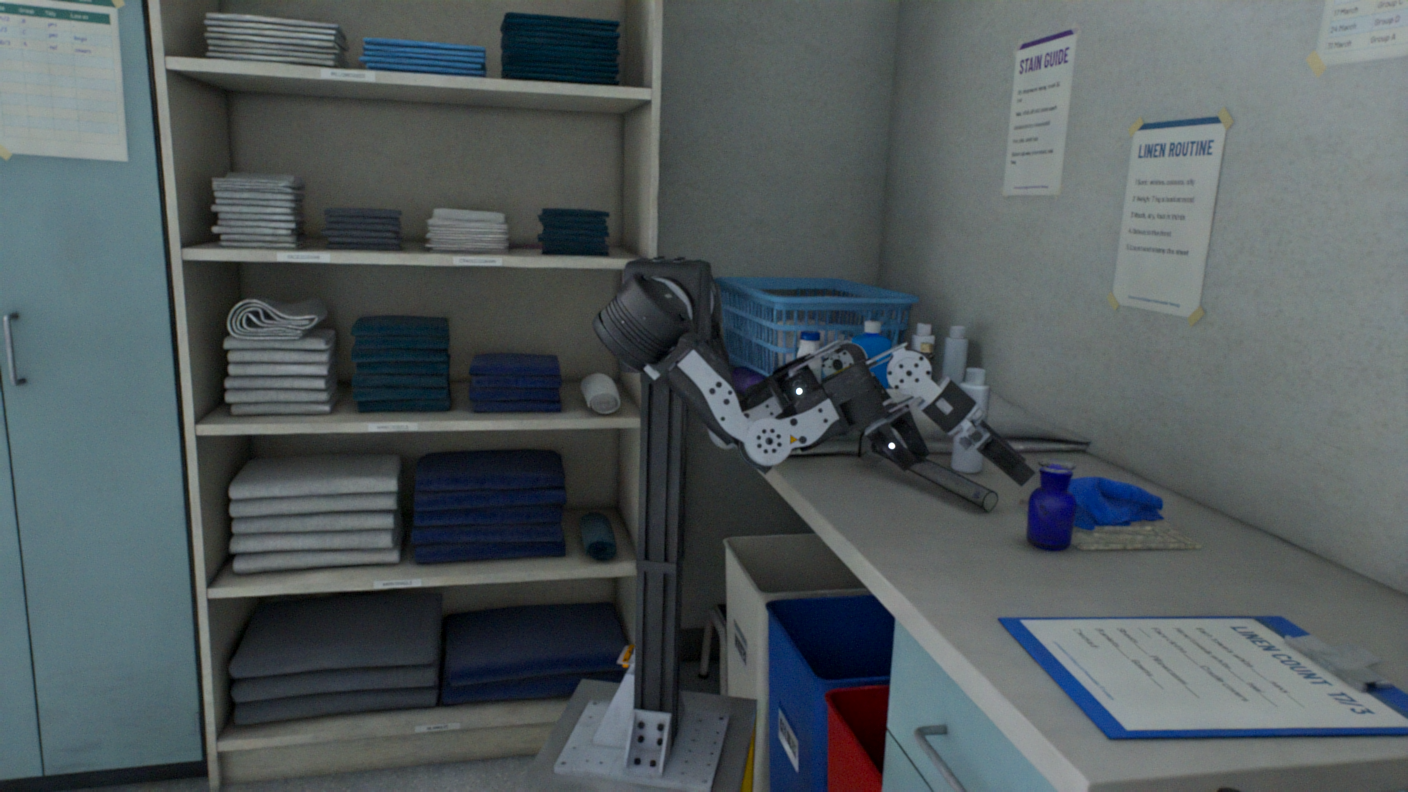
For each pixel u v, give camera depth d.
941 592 1.097
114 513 1.979
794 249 2.616
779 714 1.839
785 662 1.781
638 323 1.190
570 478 2.613
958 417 1.232
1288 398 1.313
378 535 2.175
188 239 1.951
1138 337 1.610
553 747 1.519
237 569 2.119
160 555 2.014
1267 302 1.347
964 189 2.191
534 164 2.423
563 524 2.507
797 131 2.551
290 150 2.301
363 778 2.208
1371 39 1.192
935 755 0.981
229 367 2.041
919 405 1.260
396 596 2.496
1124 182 1.643
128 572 2.008
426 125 2.352
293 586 2.087
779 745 1.854
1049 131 1.858
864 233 2.648
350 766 2.227
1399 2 1.157
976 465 1.572
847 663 1.958
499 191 2.419
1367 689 0.909
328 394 2.117
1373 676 0.913
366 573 2.154
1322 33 1.260
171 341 1.933
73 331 1.893
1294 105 1.303
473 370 2.142
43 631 1.998
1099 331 1.711
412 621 2.359
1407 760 0.809
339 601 2.450
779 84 2.515
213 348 2.112
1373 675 0.914
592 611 2.580
